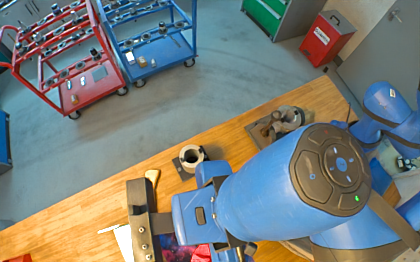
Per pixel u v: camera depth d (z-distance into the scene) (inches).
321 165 4.24
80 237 22.30
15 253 19.92
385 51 52.18
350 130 22.05
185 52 69.32
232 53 79.01
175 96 70.51
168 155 27.02
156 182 25.68
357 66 67.44
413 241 4.35
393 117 14.81
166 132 65.66
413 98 48.37
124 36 80.88
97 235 22.65
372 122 17.34
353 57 67.31
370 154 28.46
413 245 4.33
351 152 4.52
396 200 25.62
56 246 21.40
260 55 79.58
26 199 54.11
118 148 62.96
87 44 79.10
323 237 6.47
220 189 8.30
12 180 55.81
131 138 64.37
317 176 4.14
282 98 31.09
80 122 65.48
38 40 35.43
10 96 68.40
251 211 5.59
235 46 80.60
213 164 12.37
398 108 14.33
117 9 40.47
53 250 21.13
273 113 17.77
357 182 4.14
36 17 63.00
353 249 5.41
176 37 72.03
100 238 22.55
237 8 91.12
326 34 63.92
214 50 79.12
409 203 5.53
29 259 19.59
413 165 62.01
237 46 80.67
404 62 46.72
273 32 78.60
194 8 48.27
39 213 22.74
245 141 28.22
